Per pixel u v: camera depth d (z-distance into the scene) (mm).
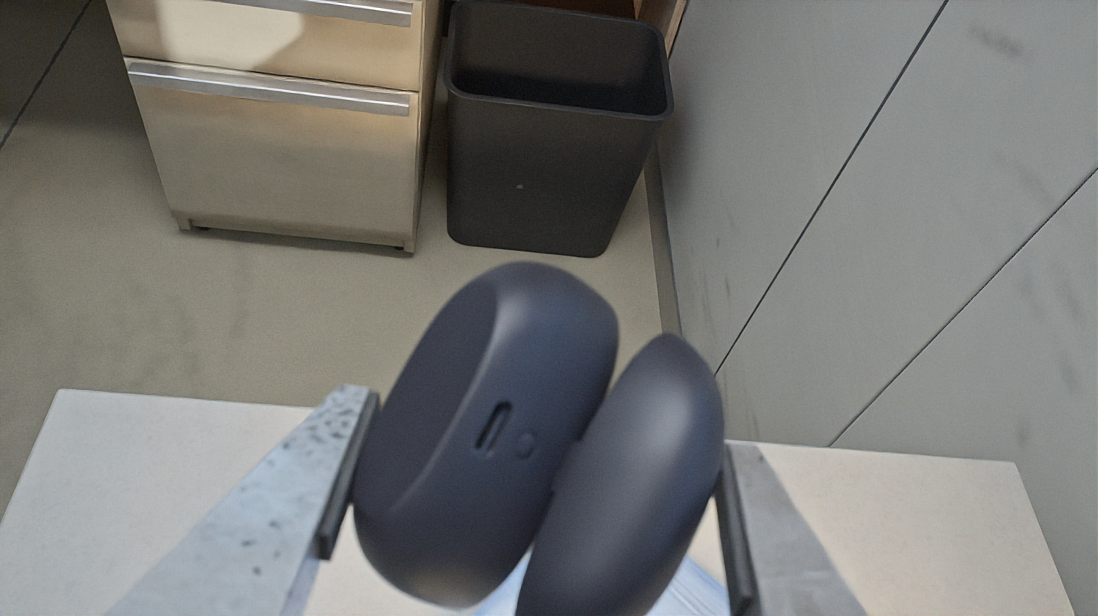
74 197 1475
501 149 1325
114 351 1297
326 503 122
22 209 1441
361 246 1505
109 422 450
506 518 128
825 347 862
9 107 1588
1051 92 567
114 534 414
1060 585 476
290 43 1099
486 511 125
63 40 1730
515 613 131
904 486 501
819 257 896
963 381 633
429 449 121
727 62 1276
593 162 1348
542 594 128
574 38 1441
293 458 127
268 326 1368
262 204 1351
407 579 125
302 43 1099
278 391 1297
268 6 1027
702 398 134
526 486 129
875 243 781
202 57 1117
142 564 407
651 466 128
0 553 400
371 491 125
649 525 126
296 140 1237
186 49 1107
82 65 1692
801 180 964
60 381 1251
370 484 126
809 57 974
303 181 1307
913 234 719
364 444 136
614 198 1422
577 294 135
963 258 646
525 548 134
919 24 743
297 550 112
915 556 473
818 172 921
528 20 1414
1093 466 502
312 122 1209
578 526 128
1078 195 534
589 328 135
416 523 121
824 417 850
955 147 670
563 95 1535
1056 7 570
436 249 1528
